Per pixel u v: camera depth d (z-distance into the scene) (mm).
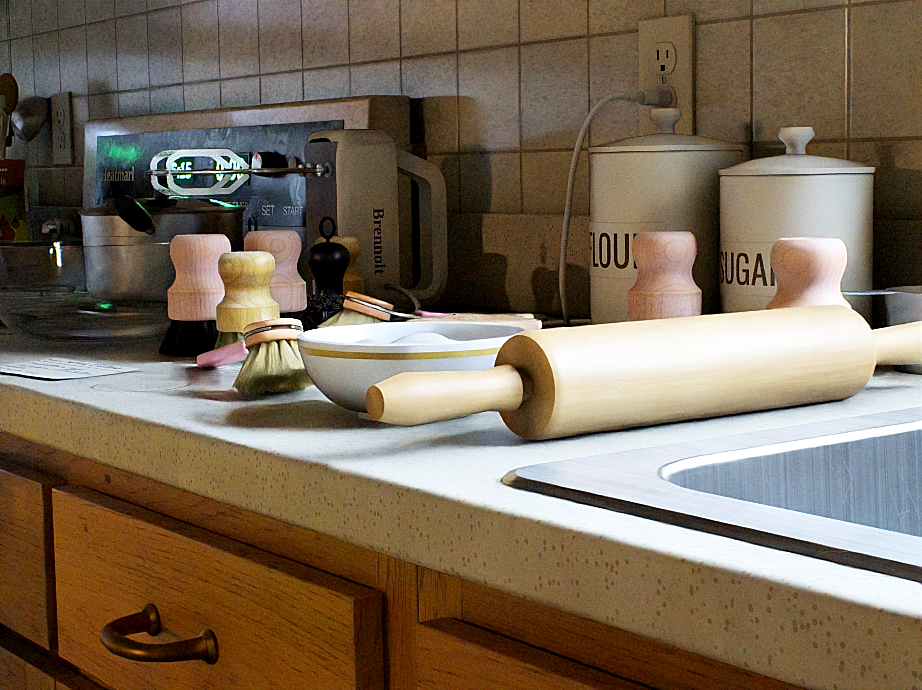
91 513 1084
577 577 673
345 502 815
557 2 1627
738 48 1435
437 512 751
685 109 1484
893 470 897
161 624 1009
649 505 696
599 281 1362
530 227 1666
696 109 1482
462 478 787
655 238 1238
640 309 1246
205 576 956
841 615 559
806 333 977
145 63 2379
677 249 1236
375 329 1056
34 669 1189
